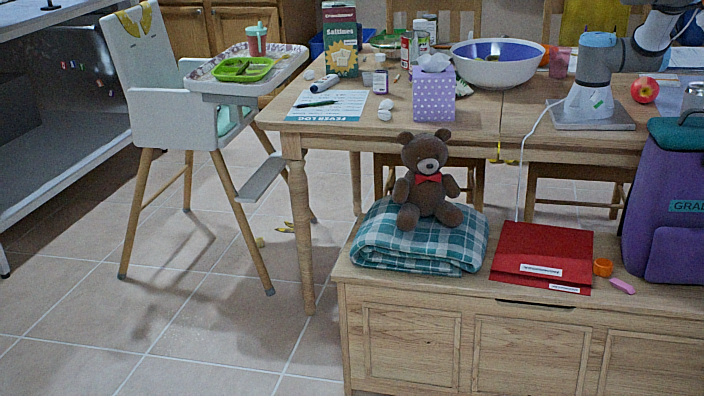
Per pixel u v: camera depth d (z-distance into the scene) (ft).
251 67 7.215
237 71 6.881
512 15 12.607
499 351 5.333
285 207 9.579
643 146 5.179
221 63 7.117
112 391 6.300
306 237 6.694
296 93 6.592
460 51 6.728
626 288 4.900
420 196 5.336
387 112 5.745
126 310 7.468
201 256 8.452
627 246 5.043
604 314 4.927
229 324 7.156
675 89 6.202
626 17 7.657
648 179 4.722
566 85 6.457
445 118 5.696
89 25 11.836
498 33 12.832
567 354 5.186
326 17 6.686
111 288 7.881
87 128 10.829
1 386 6.428
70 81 12.516
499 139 5.438
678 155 4.521
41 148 10.107
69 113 11.564
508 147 5.681
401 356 5.611
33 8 8.796
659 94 6.094
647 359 5.029
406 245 5.213
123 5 11.969
